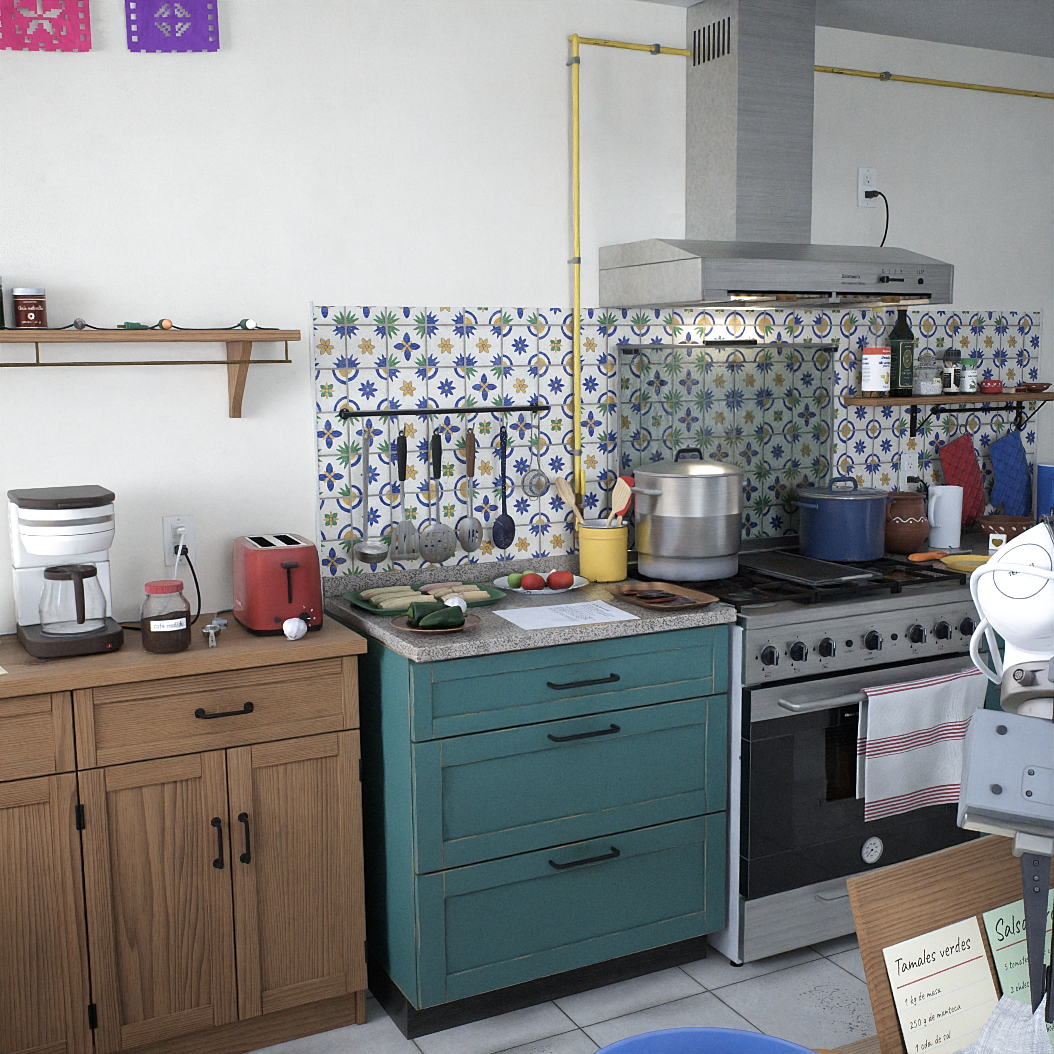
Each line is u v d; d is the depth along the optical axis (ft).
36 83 8.704
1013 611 2.543
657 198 11.090
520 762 8.901
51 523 8.088
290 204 9.611
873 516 11.198
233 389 9.400
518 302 10.590
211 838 8.479
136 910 8.326
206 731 8.399
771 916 9.873
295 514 9.920
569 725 9.029
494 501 10.695
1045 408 13.629
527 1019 9.296
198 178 9.277
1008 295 13.176
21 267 8.800
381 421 10.143
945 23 11.621
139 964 8.379
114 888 8.242
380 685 8.997
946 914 3.239
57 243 8.888
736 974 9.934
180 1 9.026
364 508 9.992
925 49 12.274
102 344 9.107
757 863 9.692
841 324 12.186
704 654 9.530
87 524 8.178
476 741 8.697
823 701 9.550
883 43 12.030
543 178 10.560
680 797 9.562
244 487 9.708
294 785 8.730
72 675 7.871
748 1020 9.250
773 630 9.574
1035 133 13.078
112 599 9.354
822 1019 9.253
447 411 10.213
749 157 10.564
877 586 10.237
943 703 10.114
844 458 12.403
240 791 8.533
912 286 10.506
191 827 8.430
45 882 8.035
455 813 8.711
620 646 9.149
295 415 9.825
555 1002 9.535
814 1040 8.973
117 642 8.443
